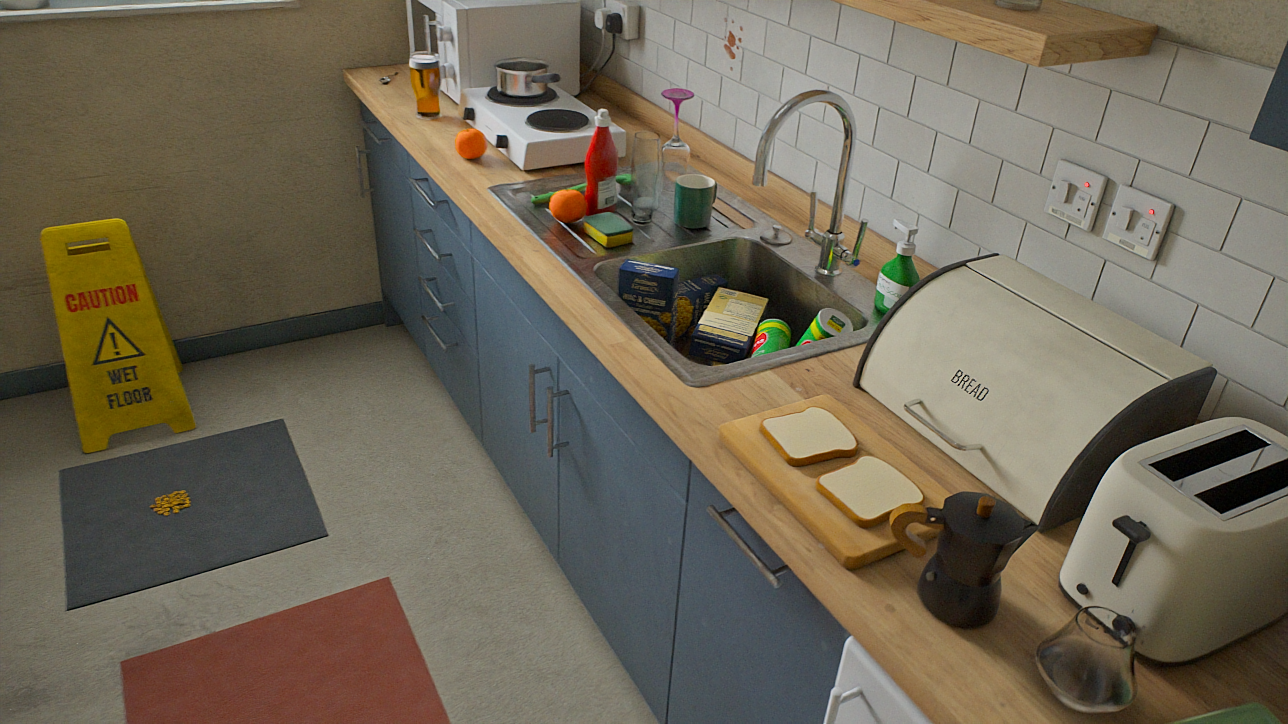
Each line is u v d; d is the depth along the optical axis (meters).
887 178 1.772
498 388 2.273
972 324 1.333
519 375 2.104
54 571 2.274
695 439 1.329
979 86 1.534
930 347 1.353
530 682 2.066
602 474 1.786
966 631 1.048
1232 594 0.965
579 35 2.602
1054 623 1.064
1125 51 1.246
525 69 2.472
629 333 1.574
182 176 2.801
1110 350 1.239
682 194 1.925
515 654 2.129
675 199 1.951
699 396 1.423
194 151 2.783
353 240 3.160
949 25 1.292
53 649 2.077
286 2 2.682
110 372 2.633
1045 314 1.317
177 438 2.740
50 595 2.209
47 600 2.196
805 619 1.246
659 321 1.717
